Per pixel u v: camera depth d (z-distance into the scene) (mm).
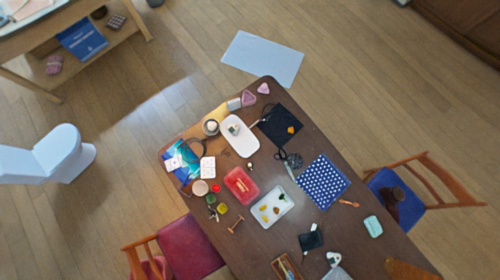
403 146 2035
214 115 1396
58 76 2156
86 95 2338
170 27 2529
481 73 2210
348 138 2082
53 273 1853
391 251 1135
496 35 2070
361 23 2443
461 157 1979
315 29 2436
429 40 2350
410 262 1115
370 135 2080
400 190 1332
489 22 2054
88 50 2126
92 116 2263
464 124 2066
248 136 1341
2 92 2405
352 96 2196
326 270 1129
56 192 2055
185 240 1455
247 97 1415
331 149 1308
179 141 1360
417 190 1917
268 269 1145
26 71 2474
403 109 2137
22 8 1603
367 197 1222
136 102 2280
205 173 1294
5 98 2381
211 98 2251
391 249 1138
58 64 2159
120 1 2398
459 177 1930
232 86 2277
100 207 2000
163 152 1346
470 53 2282
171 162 1310
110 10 2368
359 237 1166
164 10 2611
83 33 1962
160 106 2253
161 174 2065
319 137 1330
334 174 1260
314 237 1158
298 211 1222
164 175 2061
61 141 1786
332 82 2246
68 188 2061
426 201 1886
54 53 2242
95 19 2343
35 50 2119
